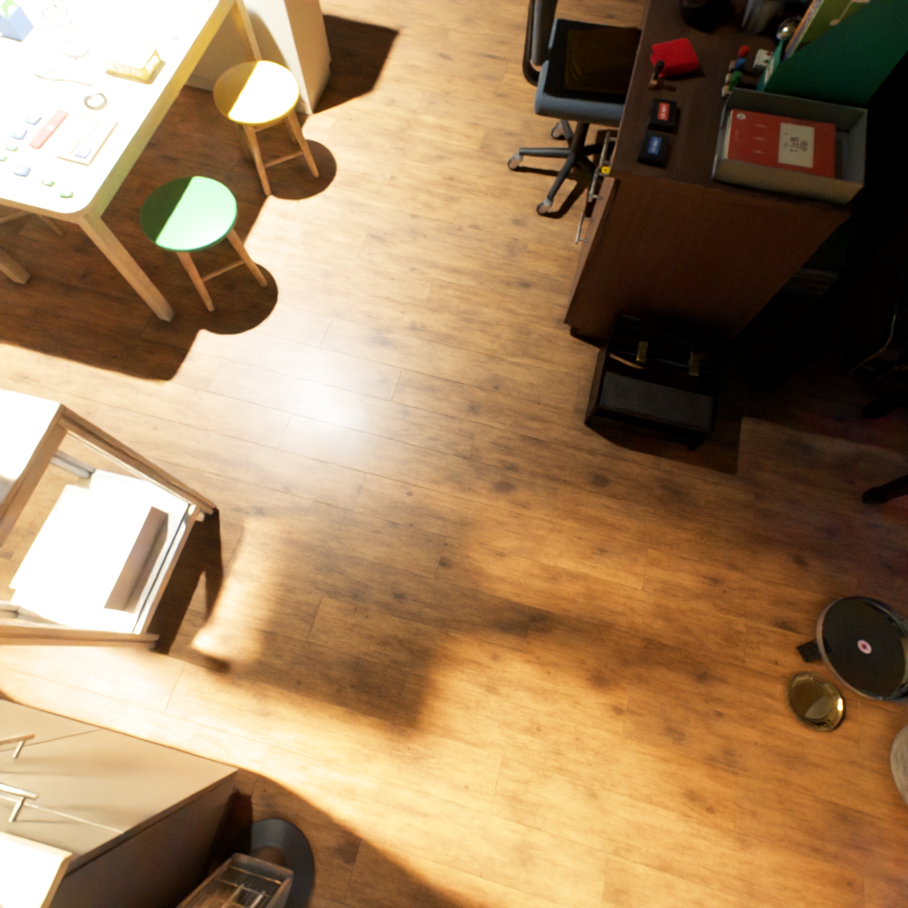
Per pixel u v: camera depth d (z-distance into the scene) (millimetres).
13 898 795
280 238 2226
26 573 1489
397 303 2124
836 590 1757
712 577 1764
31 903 794
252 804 1522
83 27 1796
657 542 1801
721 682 1653
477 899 1455
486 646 1676
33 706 1602
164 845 1141
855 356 1286
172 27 1816
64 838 894
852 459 1919
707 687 1647
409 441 1916
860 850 1513
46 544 1518
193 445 1897
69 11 1681
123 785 1162
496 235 2251
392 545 1783
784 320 2122
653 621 1711
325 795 1531
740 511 1845
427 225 2264
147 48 1742
